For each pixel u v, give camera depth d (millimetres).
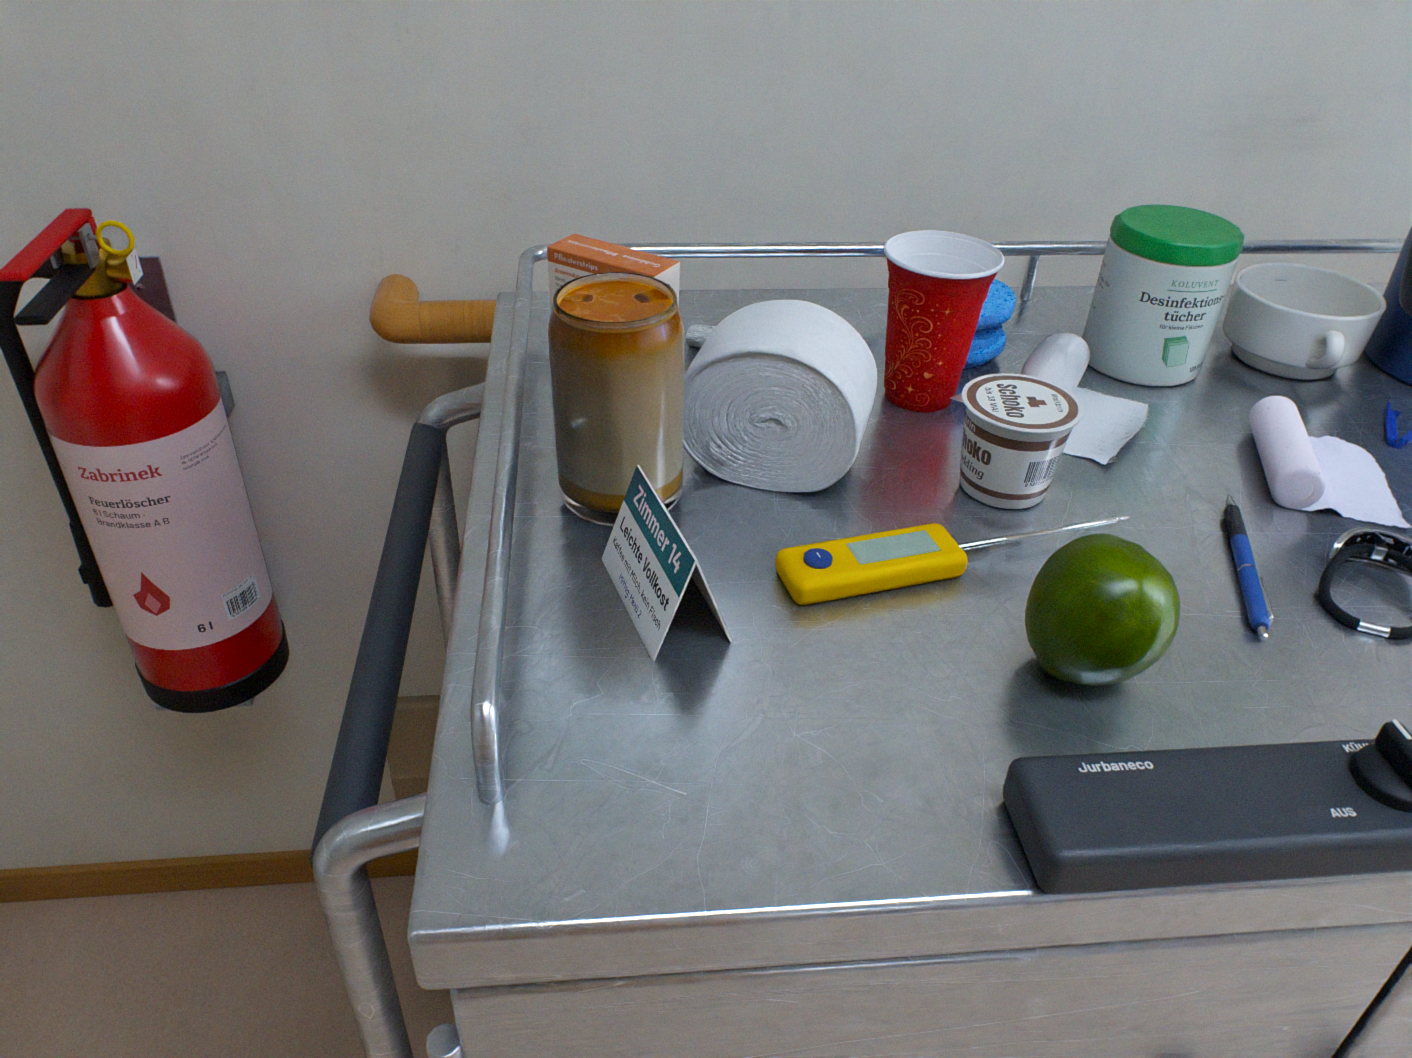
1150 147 1049
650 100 975
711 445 670
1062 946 472
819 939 442
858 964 463
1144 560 510
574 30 934
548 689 528
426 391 1124
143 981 1422
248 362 1084
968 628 575
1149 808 445
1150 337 782
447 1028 475
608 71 957
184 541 1020
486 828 459
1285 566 629
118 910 1506
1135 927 460
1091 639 502
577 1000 455
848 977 465
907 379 749
